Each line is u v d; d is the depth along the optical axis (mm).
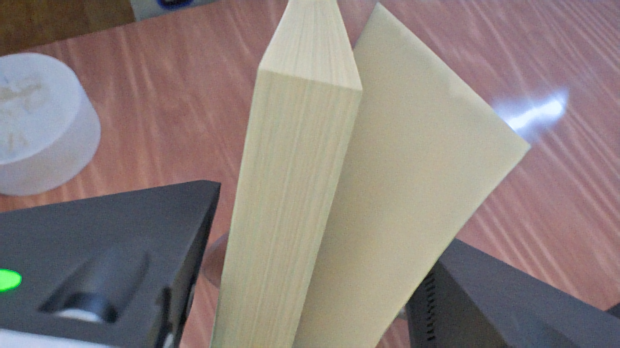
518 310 70
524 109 622
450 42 677
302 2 137
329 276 126
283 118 66
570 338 64
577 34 692
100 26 1819
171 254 64
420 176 95
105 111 601
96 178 554
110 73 631
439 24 694
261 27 681
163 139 583
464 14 706
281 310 81
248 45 663
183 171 562
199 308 484
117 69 635
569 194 562
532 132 604
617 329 71
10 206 534
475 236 532
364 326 91
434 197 85
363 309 95
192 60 647
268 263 77
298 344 128
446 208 79
